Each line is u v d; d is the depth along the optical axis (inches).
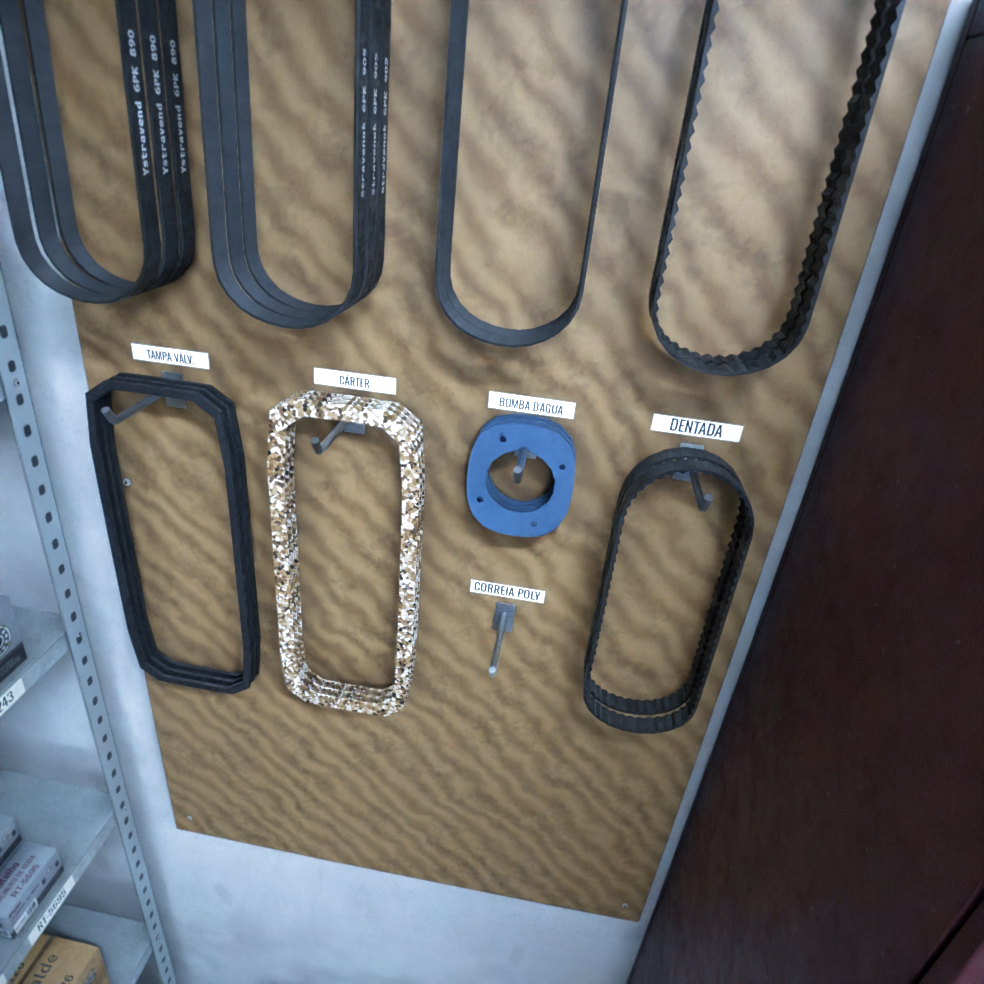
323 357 28.43
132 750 43.60
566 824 39.59
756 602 31.61
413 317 27.08
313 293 27.23
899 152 22.10
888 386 22.52
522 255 25.39
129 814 42.94
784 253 24.02
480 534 31.29
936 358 19.80
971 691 16.07
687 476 28.39
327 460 30.68
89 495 34.53
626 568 30.97
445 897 45.89
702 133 22.71
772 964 24.51
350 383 28.77
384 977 51.95
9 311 27.98
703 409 27.06
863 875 19.48
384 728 38.11
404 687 34.10
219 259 23.29
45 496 31.66
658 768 36.43
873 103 19.41
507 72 22.73
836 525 24.98
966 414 17.93
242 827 44.45
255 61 23.67
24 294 29.89
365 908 47.93
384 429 27.66
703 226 24.02
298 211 25.84
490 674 28.94
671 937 38.00
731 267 24.50
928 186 21.67
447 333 27.18
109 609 38.05
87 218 27.16
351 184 25.11
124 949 47.66
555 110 23.04
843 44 21.00
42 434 33.22
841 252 23.73
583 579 31.59
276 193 25.65
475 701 36.13
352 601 34.23
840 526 24.63
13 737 44.94
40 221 24.68
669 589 31.15
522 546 31.25
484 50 22.53
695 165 23.18
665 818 38.14
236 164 23.48
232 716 39.56
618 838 39.49
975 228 18.70
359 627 34.95
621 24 19.47
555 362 27.08
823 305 24.62
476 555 31.85
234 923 51.56
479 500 29.18
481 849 41.80
